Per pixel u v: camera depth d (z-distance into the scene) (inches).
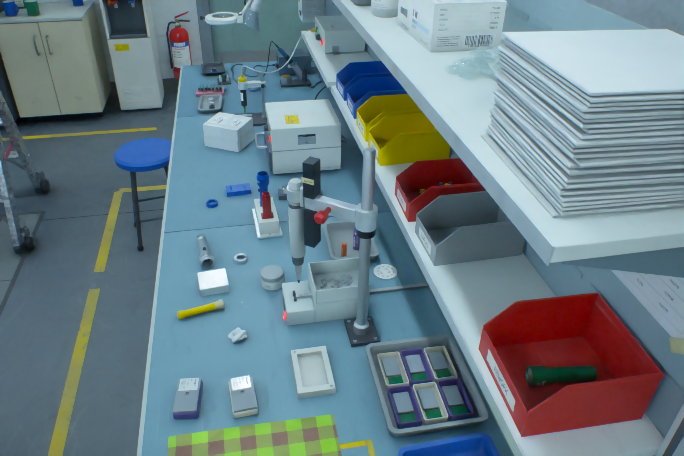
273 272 56.94
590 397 26.30
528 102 20.57
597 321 31.20
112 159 146.03
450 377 46.95
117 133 159.22
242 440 42.48
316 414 44.62
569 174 18.41
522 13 36.60
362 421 44.14
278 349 50.35
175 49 173.19
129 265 109.37
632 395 26.80
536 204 20.25
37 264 109.08
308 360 49.02
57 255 111.60
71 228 119.53
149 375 47.62
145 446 41.89
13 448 75.51
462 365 47.56
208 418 44.10
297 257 50.28
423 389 46.17
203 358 49.29
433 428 42.36
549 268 36.53
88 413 80.62
